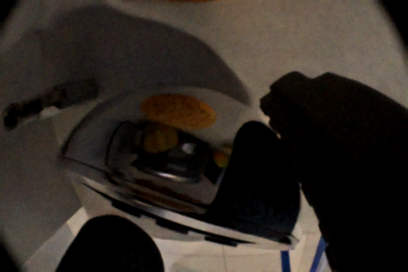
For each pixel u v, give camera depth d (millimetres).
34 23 90
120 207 70
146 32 84
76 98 81
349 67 70
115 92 97
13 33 73
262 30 75
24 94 91
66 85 75
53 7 88
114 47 90
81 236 54
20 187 82
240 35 77
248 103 85
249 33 76
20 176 84
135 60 90
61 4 87
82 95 85
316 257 202
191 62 85
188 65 86
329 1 62
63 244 127
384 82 66
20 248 67
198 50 83
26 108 70
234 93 85
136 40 86
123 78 93
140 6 81
